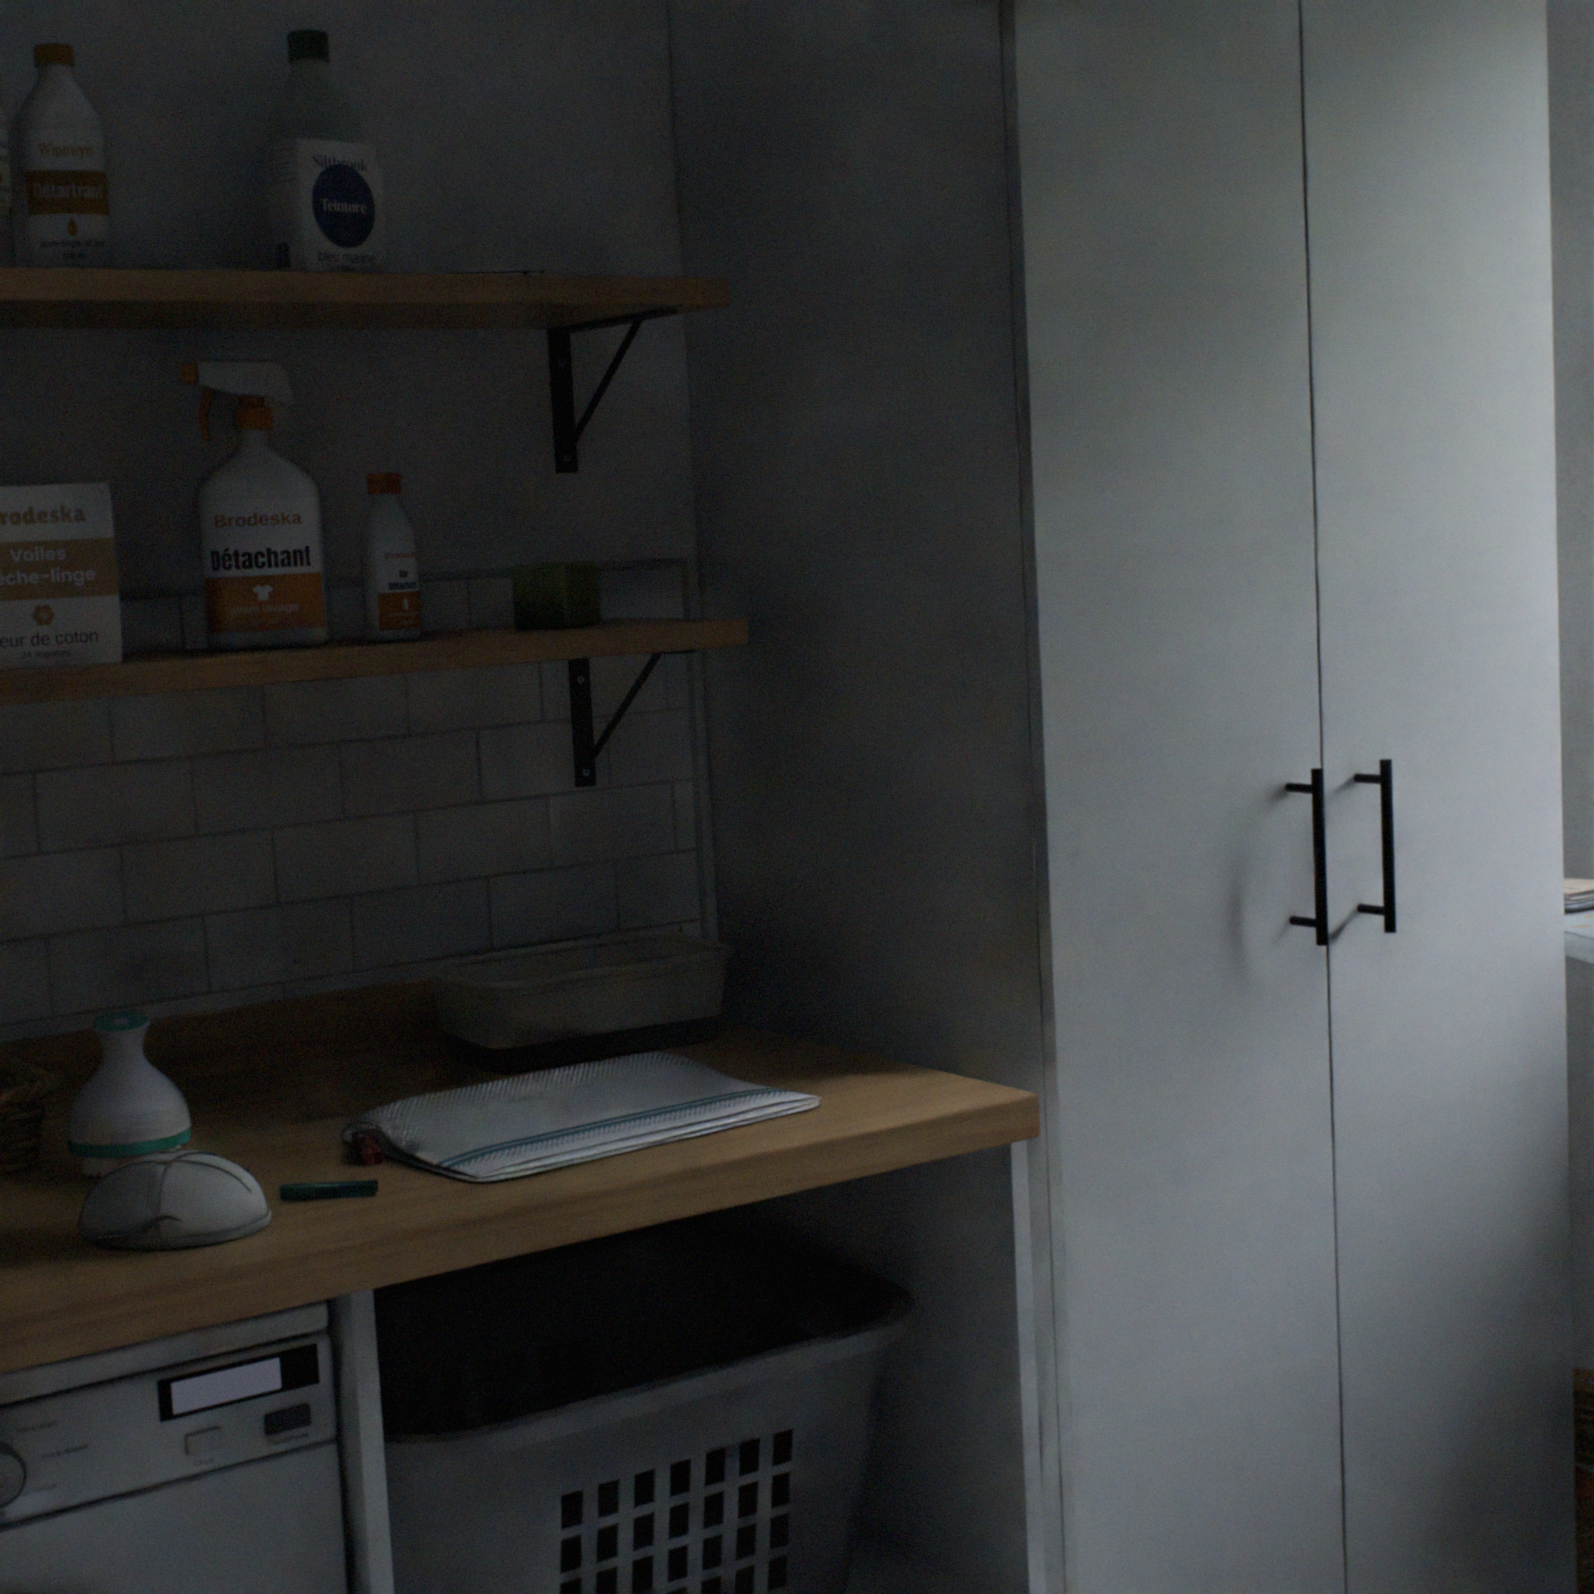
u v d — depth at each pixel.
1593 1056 3.497
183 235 2.383
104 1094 2.036
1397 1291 2.589
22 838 2.326
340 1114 2.234
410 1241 1.849
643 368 2.670
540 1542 2.045
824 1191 2.428
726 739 2.704
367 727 2.513
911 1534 2.368
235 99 2.404
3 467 2.301
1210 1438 2.452
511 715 2.602
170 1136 2.042
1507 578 2.621
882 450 2.432
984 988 2.388
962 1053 2.426
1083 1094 2.335
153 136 2.361
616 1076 2.227
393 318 2.389
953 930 2.418
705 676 2.725
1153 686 2.355
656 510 2.689
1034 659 2.283
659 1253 2.500
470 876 2.586
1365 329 2.484
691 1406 2.105
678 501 2.704
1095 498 2.302
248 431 2.261
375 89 2.483
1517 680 2.639
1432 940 2.589
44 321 2.243
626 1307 2.480
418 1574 2.023
